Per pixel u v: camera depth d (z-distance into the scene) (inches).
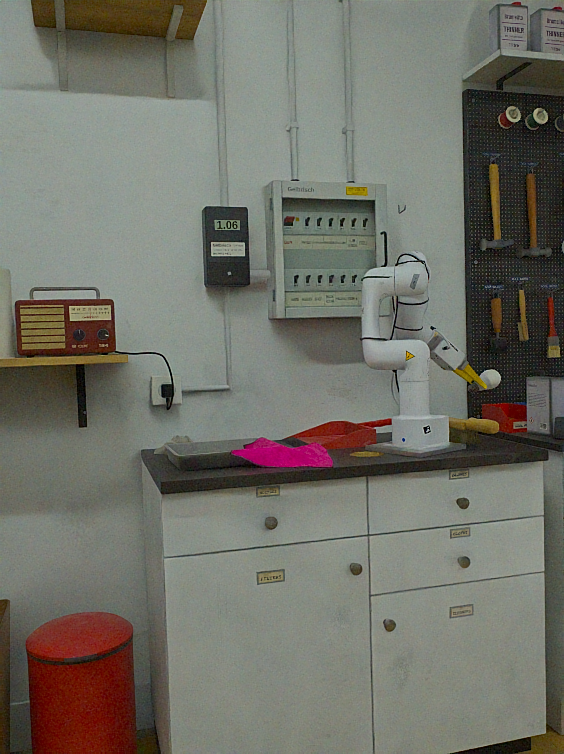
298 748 66.98
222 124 81.11
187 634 63.59
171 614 63.12
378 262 84.53
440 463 68.86
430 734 70.77
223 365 84.05
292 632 66.31
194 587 63.58
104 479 80.86
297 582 66.23
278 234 81.03
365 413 89.27
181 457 66.06
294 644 66.42
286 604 66.03
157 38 80.35
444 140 90.61
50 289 73.55
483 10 91.32
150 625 79.23
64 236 78.54
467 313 92.06
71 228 78.71
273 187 80.65
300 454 68.72
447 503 70.17
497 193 90.63
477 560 71.37
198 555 63.58
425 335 81.87
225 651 64.62
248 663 65.27
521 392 93.95
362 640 68.30
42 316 71.81
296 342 86.39
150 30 78.57
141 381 81.52
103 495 80.91
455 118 90.90
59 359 69.90
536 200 93.31
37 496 78.96
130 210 80.36
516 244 92.77
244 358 84.71
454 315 92.08
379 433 88.60
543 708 74.29
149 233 81.04
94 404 80.20
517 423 85.60
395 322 76.30
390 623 67.90
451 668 71.09
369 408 89.39
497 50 86.16
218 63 80.74
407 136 89.20
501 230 92.08
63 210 78.40
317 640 67.03
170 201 81.53
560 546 77.20
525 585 73.04
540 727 74.29
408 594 69.43
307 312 82.38
